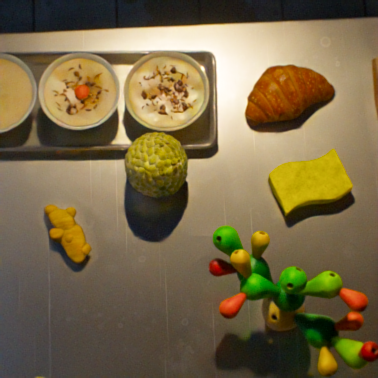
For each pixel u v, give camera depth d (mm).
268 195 1597
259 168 1609
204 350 1530
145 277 1560
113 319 1543
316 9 2586
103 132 1624
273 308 1461
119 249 1572
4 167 1608
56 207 1572
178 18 2578
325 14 2582
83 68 1605
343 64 1658
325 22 1678
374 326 1540
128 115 1632
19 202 1593
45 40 1668
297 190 1571
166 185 1519
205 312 1546
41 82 1588
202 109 1580
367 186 1601
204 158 1613
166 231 1580
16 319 1542
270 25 1676
